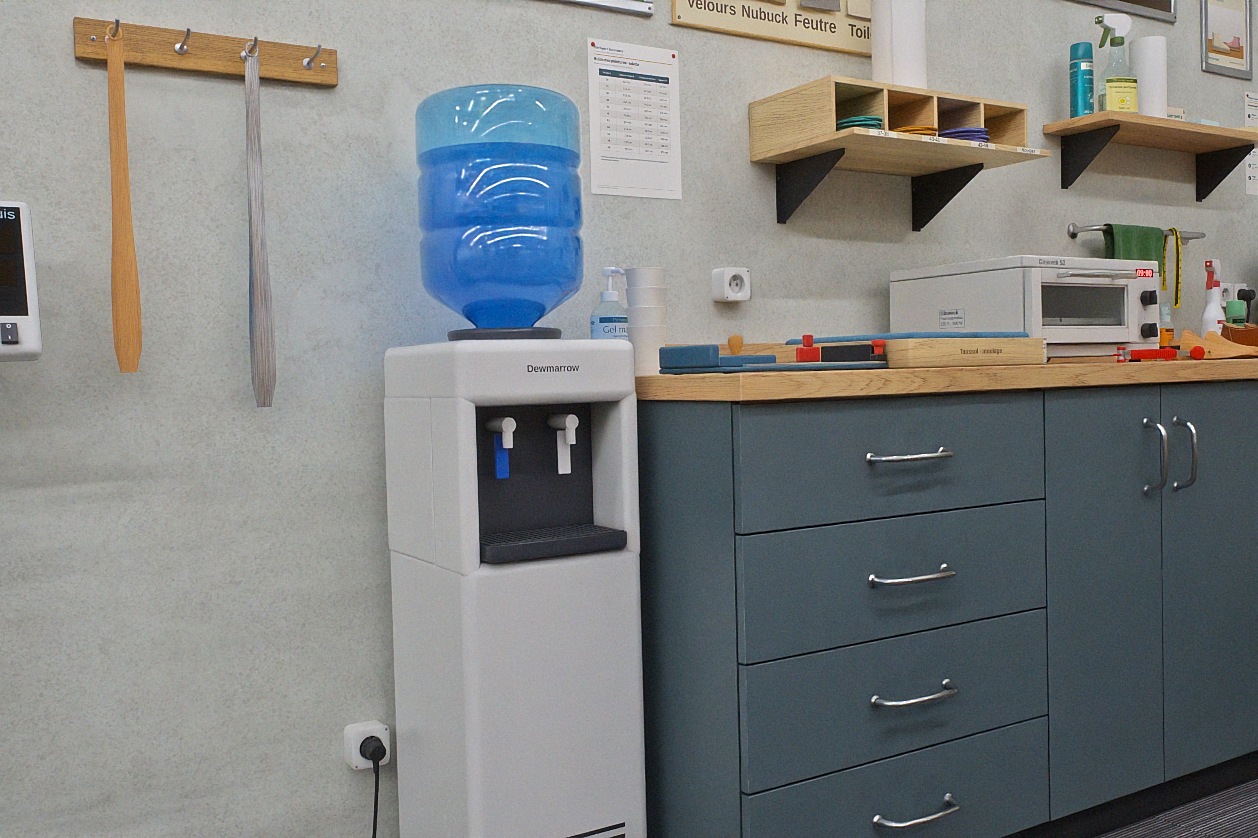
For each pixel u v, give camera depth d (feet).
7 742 5.614
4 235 5.212
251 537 6.212
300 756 6.369
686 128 7.662
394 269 6.612
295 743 6.354
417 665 6.103
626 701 6.012
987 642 6.475
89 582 5.796
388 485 6.370
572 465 6.226
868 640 5.999
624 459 6.013
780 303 8.105
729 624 5.663
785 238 8.120
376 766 6.370
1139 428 7.174
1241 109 11.037
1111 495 7.038
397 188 6.615
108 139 5.811
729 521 5.629
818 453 5.800
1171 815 7.682
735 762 5.667
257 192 6.053
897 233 8.687
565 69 7.177
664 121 7.565
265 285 6.071
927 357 6.395
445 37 6.755
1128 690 7.155
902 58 7.959
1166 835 7.362
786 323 8.136
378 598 6.591
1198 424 7.501
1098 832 7.384
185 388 6.023
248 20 6.163
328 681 6.446
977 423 6.406
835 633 5.878
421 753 6.105
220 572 6.130
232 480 6.155
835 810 5.895
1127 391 7.105
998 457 6.500
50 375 5.689
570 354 5.806
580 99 7.236
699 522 5.846
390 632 6.632
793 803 5.748
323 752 6.437
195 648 6.069
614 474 6.092
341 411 6.462
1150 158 10.303
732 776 5.693
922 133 7.445
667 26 7.571
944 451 6.205
